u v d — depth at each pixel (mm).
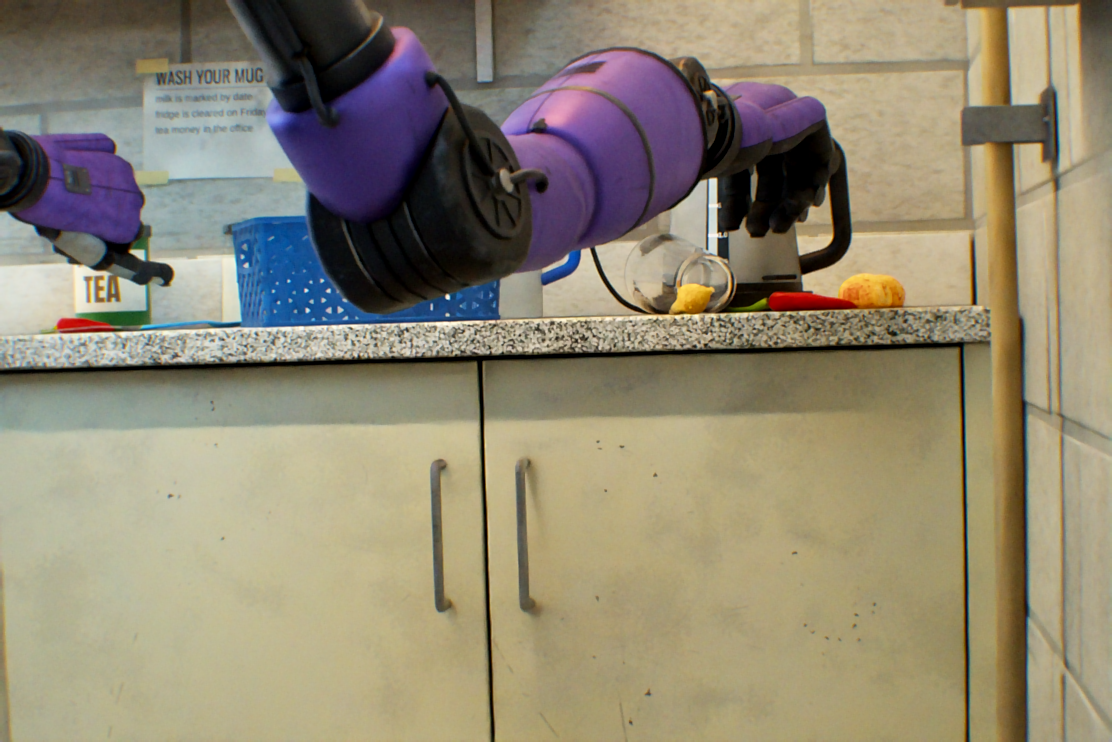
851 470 2052
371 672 2114
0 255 2756
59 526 2150
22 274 2729
